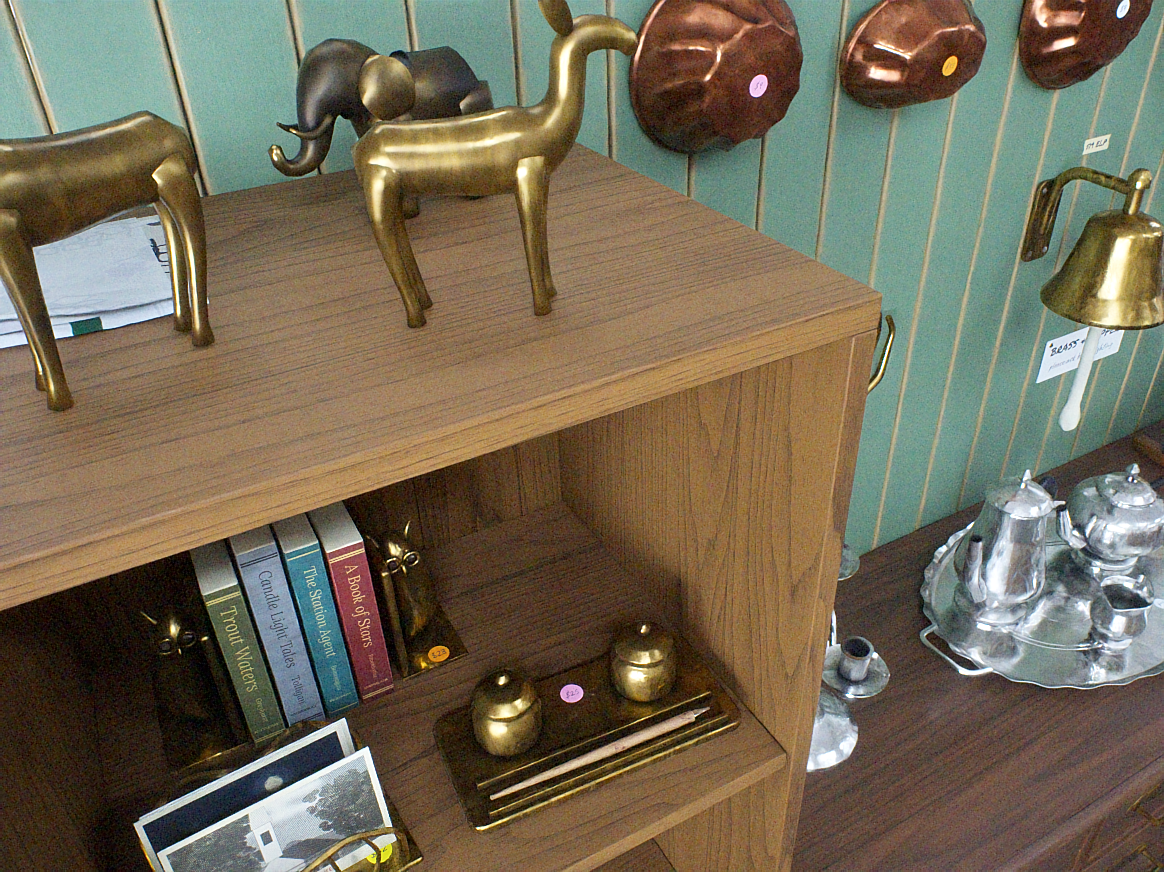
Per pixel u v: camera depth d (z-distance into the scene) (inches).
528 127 17.61
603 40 17.15
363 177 17.68
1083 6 38.56
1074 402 48.54
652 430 30.35
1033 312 51.19
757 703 29.38
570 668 31.70
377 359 18.38
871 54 35.21
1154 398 63.20
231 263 22.85
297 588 27.06
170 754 29.01
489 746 27.59
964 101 40.85
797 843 39.00
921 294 45.77
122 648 32.72
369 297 20.87
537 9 29.63
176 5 24.78
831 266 41.71
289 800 23.84
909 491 53.67
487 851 26.08
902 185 41.46
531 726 27.48
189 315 19.58
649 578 34.04
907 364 47.97
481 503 37.62
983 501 57.99
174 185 17.31
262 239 24.15
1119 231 42.36
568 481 38.52
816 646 25.87
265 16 25.95
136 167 16.67
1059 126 44.79
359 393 17.28
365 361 18.33
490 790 26.85
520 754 27.87
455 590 35.16
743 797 32.34
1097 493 51.22
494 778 26.87
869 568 53.19
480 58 29.49
